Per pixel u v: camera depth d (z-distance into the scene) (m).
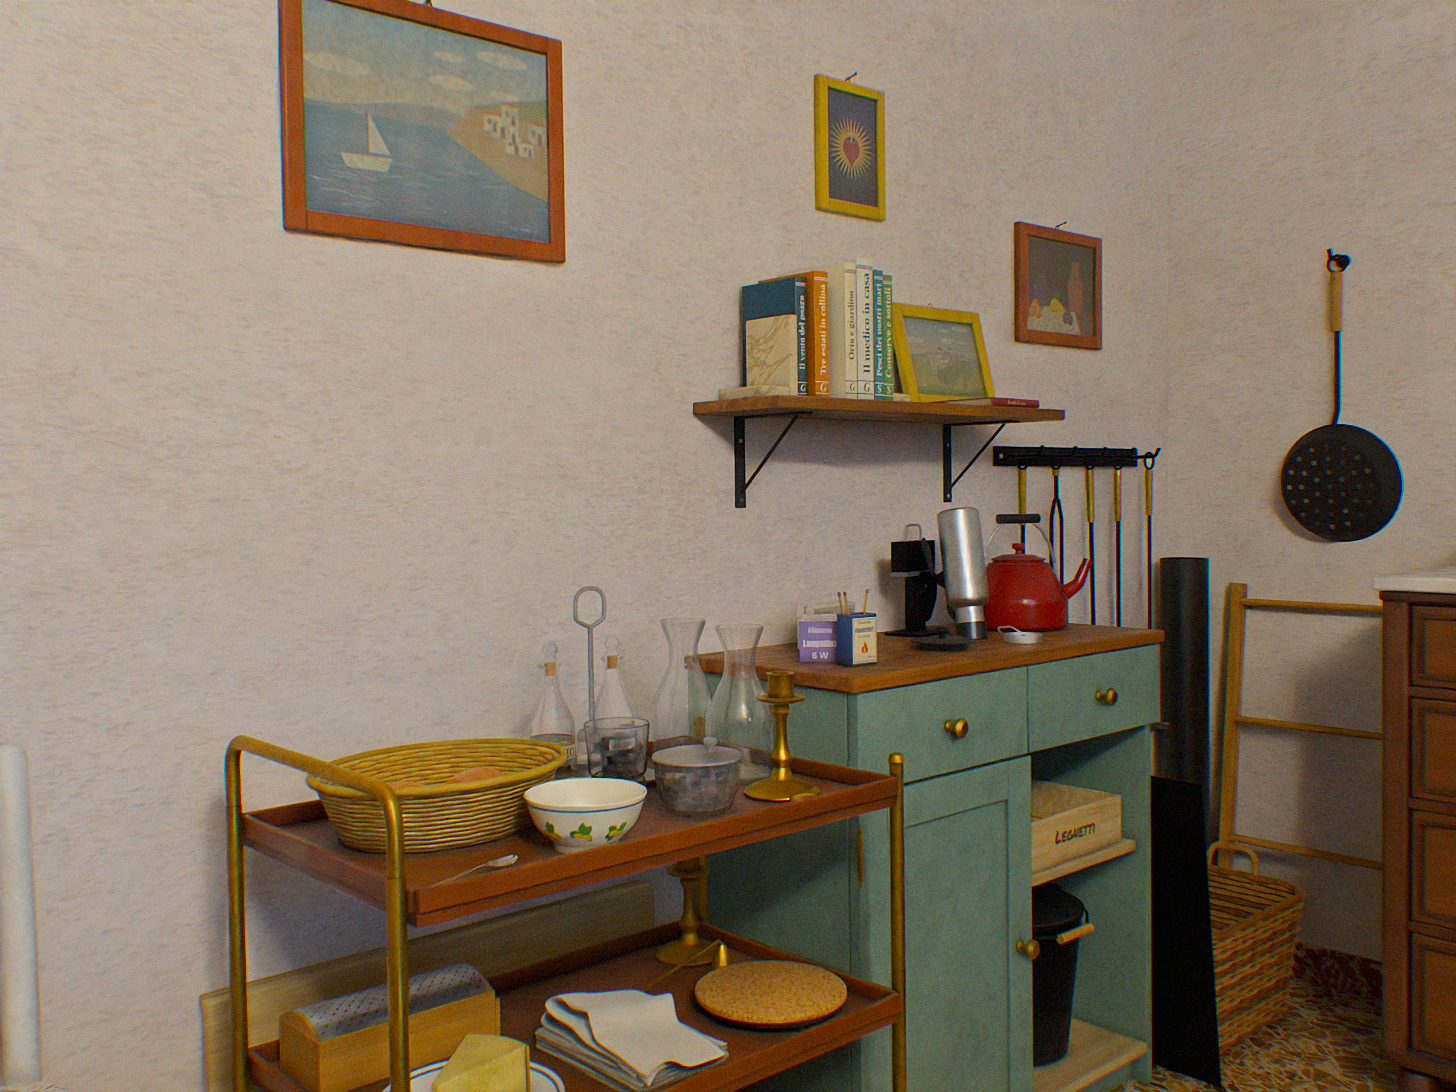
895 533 2.425
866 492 2.371
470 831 1.400
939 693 1.927
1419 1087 2.209
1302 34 2.803
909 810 1.886
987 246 2.598
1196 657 2.908
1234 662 2.900
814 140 2.270
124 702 1.524
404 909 1.184
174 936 1.566
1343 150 2.747
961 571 2.238
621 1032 1.468
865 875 1.825
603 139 1.971
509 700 1.873
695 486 2.100
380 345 1.733
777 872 1.935
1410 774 2.210
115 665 1.517
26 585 1.454
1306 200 2.807
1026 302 2.658
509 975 1.720
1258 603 2.873
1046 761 2.504
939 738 1.929
